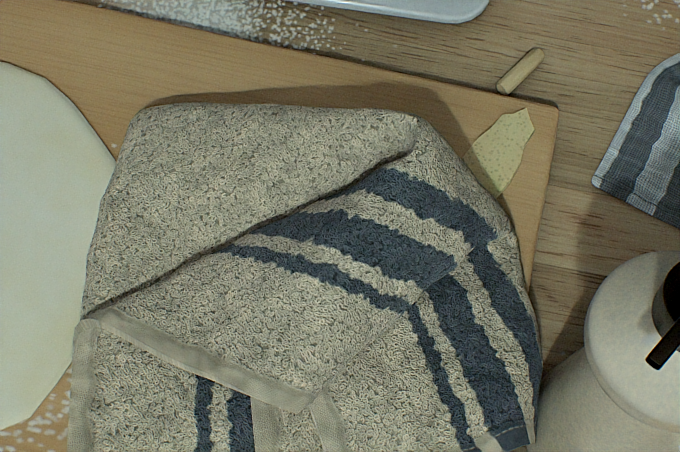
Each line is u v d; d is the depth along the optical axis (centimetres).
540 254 64.2
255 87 65.6
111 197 60.0
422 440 54.8
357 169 58.2
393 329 56.8
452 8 68.1
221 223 59.1
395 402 55.4
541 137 65.2
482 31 69.8
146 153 60.6
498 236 59.5
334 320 53.7
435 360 56.5
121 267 58.9
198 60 66.1
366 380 55.7
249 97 65.3
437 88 66.2
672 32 70.4
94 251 59.2
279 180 58.4
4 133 63.2
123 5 69.3
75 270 60.3
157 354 54.9
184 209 59.4
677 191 65.9
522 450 59.8
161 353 54.7
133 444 55.1
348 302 53.9
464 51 69.2
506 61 69.0
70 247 60.8
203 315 55.5
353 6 68.0
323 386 53.9
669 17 70.8
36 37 66.2
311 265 54.2
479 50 69.2
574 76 68.9
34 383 57.9
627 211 65.5
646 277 49.3
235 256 56.4
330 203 56.4
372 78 66.2
